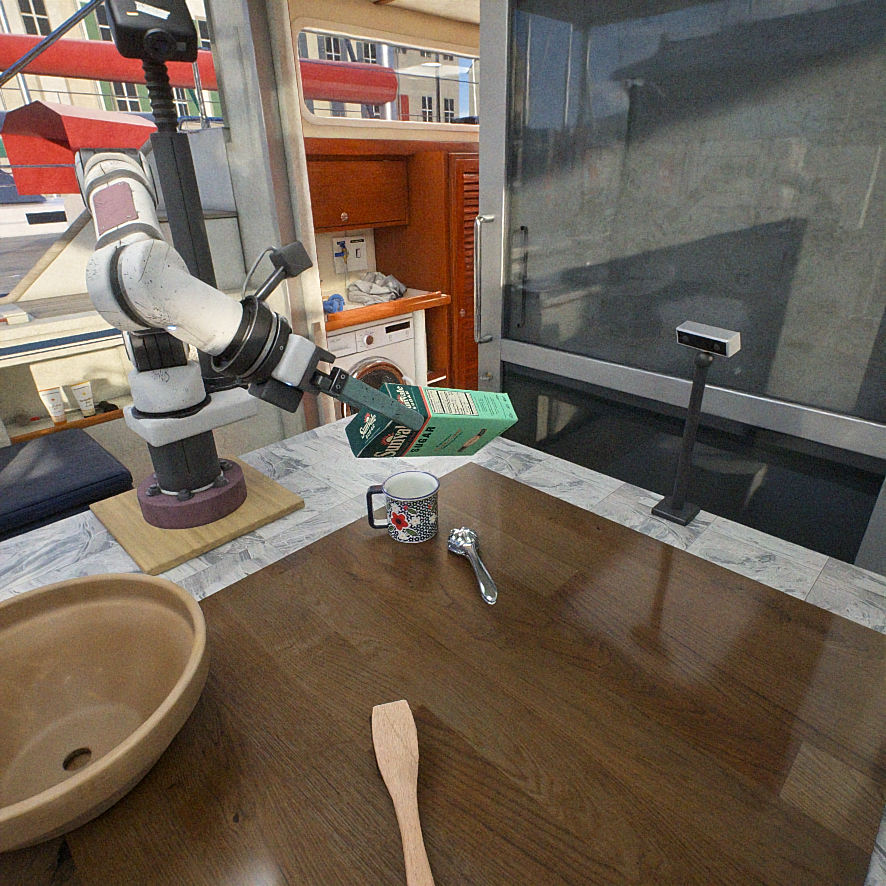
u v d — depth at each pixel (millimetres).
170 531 910
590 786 535
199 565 855
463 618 740
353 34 2230
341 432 1286
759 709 607
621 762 556
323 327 2097
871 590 776
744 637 701
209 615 754
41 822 410
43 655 612
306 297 2033
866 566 963
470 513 967
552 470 1104
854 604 752
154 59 749
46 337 1798
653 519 943
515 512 967
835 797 521
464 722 600
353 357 2508
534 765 555
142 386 848
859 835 492
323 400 2194
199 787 542
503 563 842
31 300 2116
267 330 450
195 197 862
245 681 654
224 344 441
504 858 481
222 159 2131
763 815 508
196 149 2250
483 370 1459
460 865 476
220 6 1839
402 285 2673
